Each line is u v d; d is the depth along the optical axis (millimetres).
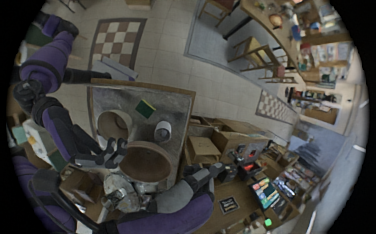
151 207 89
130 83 329
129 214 70
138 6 681
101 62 727
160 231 58
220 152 766
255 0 399
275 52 1443
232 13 1002
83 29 566
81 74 406
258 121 1976
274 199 439
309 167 1778
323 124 1538
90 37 683
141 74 1143
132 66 1071
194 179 143
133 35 906
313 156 1753
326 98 725
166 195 110
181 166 505
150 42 1010
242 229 1022
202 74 1331
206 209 99
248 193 661
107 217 952
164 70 1199
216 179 854
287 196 1290
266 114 1987
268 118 2069
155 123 409
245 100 1664
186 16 950
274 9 443
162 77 1226
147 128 408
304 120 2590
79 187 908
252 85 1591
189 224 79
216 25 1044
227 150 715
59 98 773
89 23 566
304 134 2466
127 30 849
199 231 334
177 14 913
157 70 1177
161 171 415
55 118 75
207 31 1094
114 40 850
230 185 790
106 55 897
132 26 844
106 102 323
